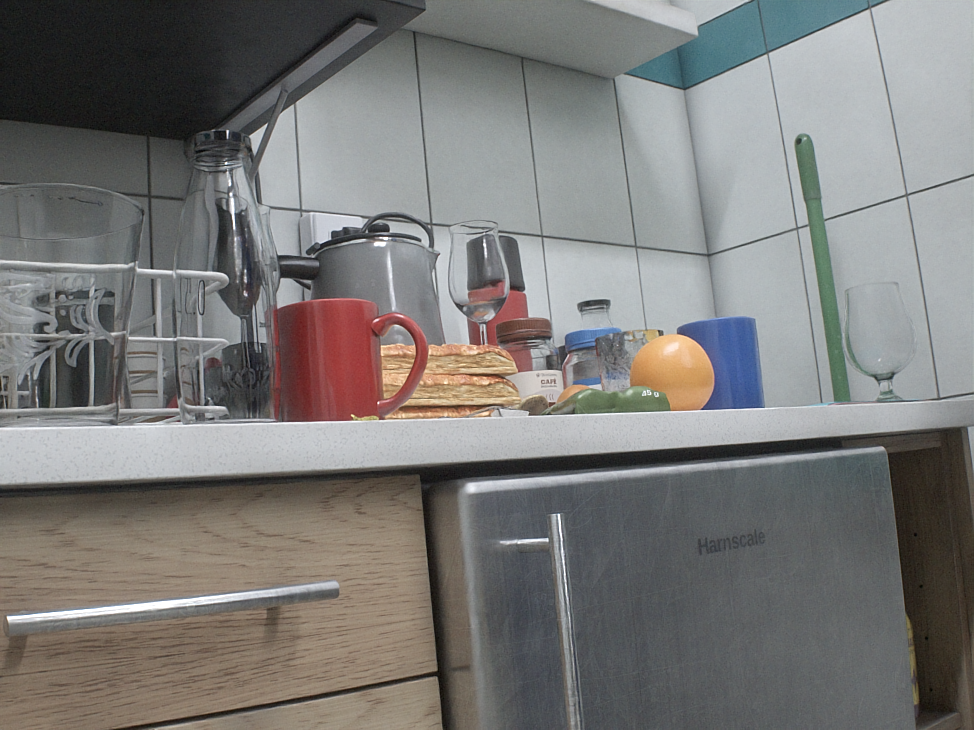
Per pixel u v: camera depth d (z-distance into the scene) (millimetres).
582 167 1658
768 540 909
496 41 1550
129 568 609
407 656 715
